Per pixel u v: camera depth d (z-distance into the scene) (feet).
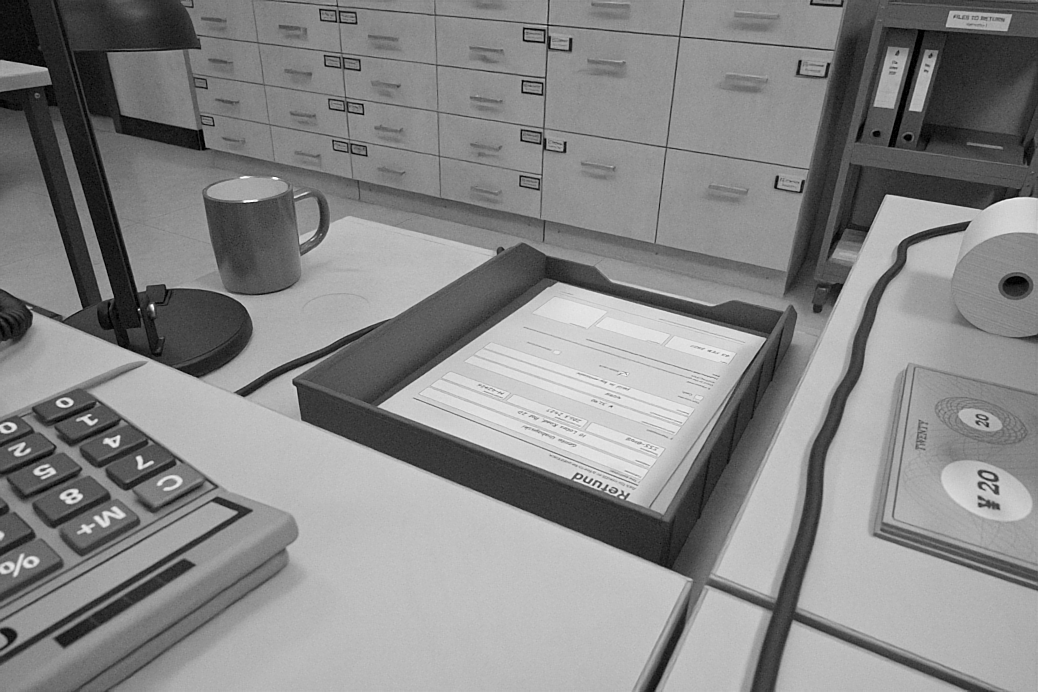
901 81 6.325
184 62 11.275
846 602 0.848
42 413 1.024
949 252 1.834
